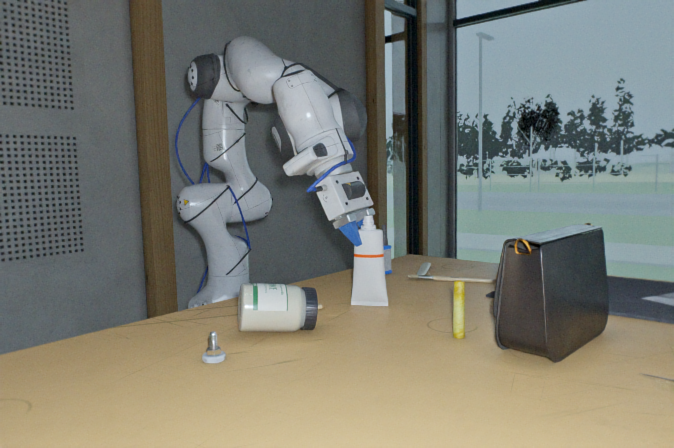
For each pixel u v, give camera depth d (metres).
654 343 0.653
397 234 4.451
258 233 2.916
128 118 2.299
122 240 2.306
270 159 2.957
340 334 0.721
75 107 2.122
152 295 2.366
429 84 4.244
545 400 0.501
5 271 1.955
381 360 0.618
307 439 0.438
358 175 0.897
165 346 0.685
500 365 0.593
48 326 2.083
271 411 0.491
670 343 0.651
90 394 0.537
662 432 0.433
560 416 0.467
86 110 2.156
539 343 0.585
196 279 2.616
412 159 4.242
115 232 2.280
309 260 3.248
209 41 2.603
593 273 0.674
